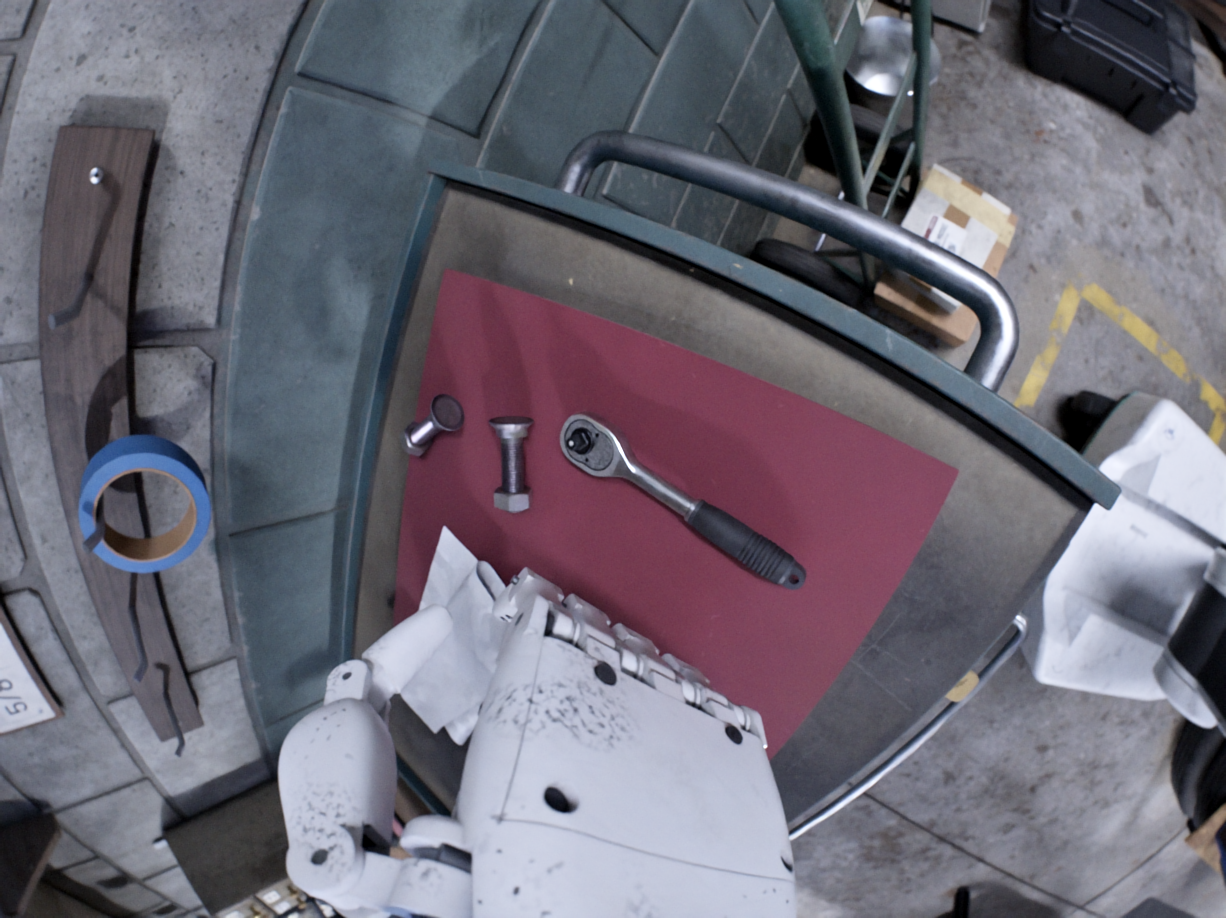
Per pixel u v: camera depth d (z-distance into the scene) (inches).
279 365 13.76
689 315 9.24
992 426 6.61
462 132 14.42
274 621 18.82
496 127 15.18
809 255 32.79
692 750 3.58
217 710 17.38
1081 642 20.70
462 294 12.27
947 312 30.49
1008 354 7.88
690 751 3.55
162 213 8.02
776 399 8.42
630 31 16.50
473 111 14.00
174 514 12.43
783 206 10.09
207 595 14.91
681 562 9.95
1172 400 23.23
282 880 17.66
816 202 9.55
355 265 14.21
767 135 31.15
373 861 2.21
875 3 30.75
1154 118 15.97
